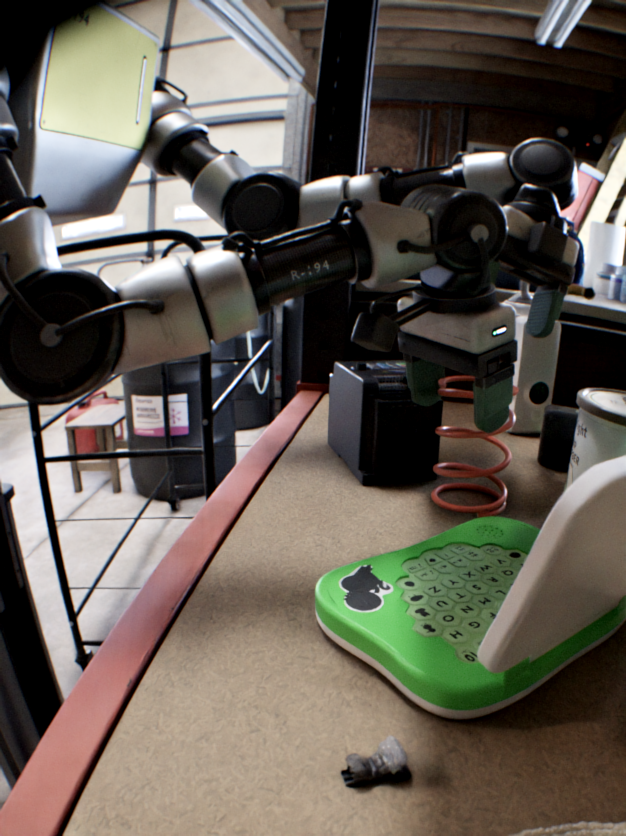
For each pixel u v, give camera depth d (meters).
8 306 0.306
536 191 0.492
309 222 0.566
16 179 0.287
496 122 3.241
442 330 0.474
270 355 2.383
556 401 1.068
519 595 0.281
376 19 0.627
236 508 0.574
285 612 0.441
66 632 1.946
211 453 1.419
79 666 1.807
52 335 0.319
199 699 0.359
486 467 0.714
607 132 3.078
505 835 0.294
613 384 1.039
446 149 3.377
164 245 3.765
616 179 2.228
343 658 0.402
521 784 0.323
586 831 0.250
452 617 0.404
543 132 3.254
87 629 1.971
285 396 3.812
